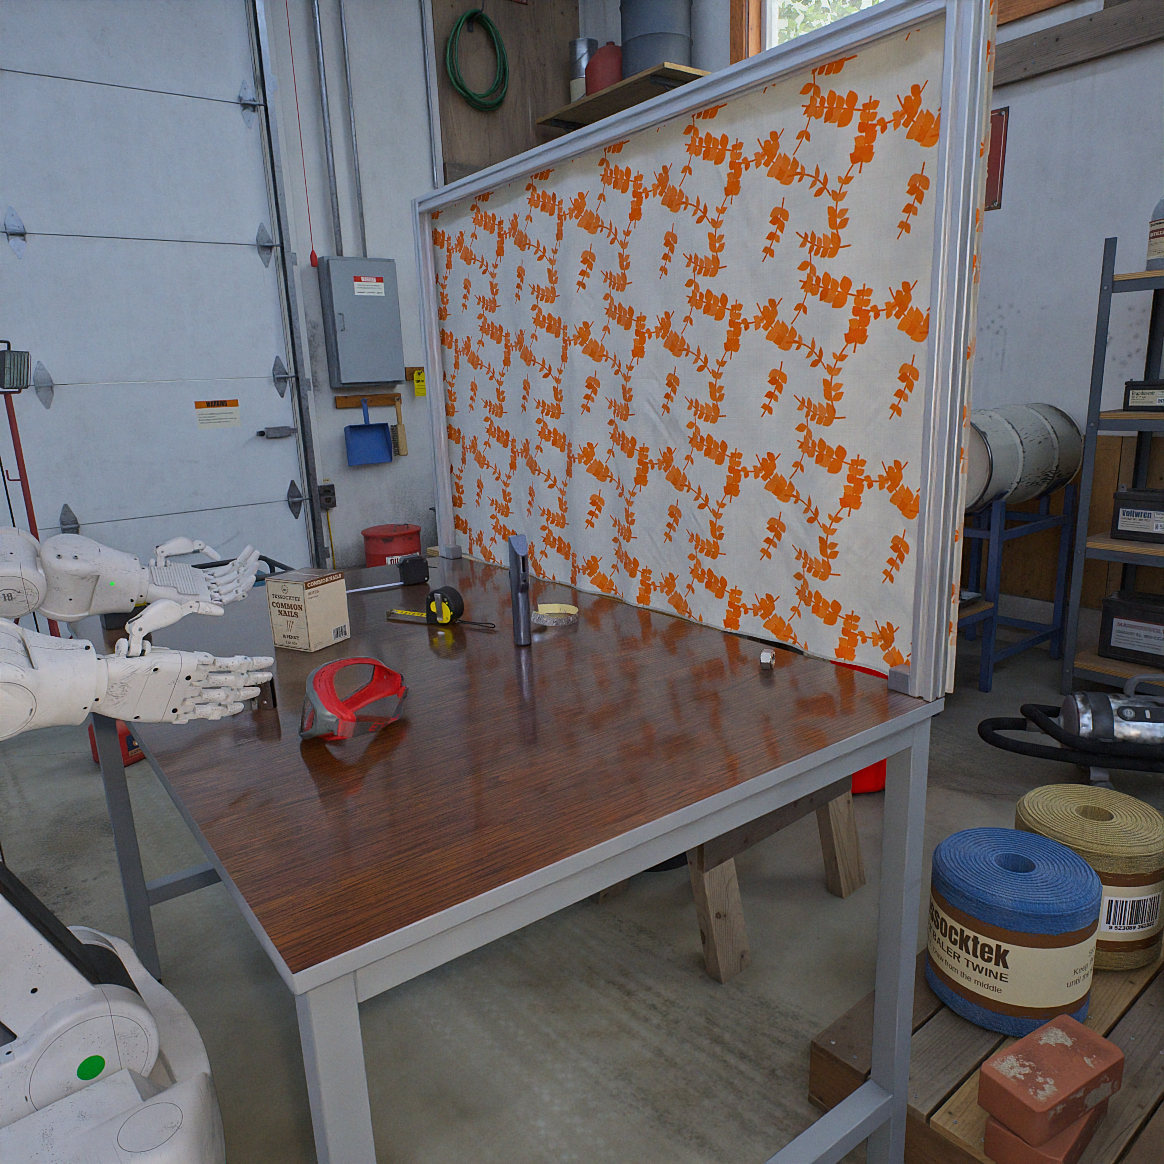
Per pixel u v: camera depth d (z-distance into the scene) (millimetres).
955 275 906
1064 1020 1242
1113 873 1449
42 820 2461
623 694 1086
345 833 779
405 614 1474
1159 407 2734
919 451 1013
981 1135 1196
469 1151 1346
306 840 769
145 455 3977
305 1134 1390
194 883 1750
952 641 1030
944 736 2755
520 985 1709
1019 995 1336
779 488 1210
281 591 1313
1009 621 3524
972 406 3607
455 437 1932
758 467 1231
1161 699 2299
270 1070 1523
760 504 1241
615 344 1431
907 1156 1272
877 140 999
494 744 954
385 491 4782
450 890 684
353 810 820
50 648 777
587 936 1849
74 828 2408
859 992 1650
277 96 4103
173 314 3948
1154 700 2297
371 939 628
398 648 1315
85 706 778
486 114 4756
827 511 1139
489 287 1710
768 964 1738
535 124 4946
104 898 2066
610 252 1401
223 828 797
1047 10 3129
